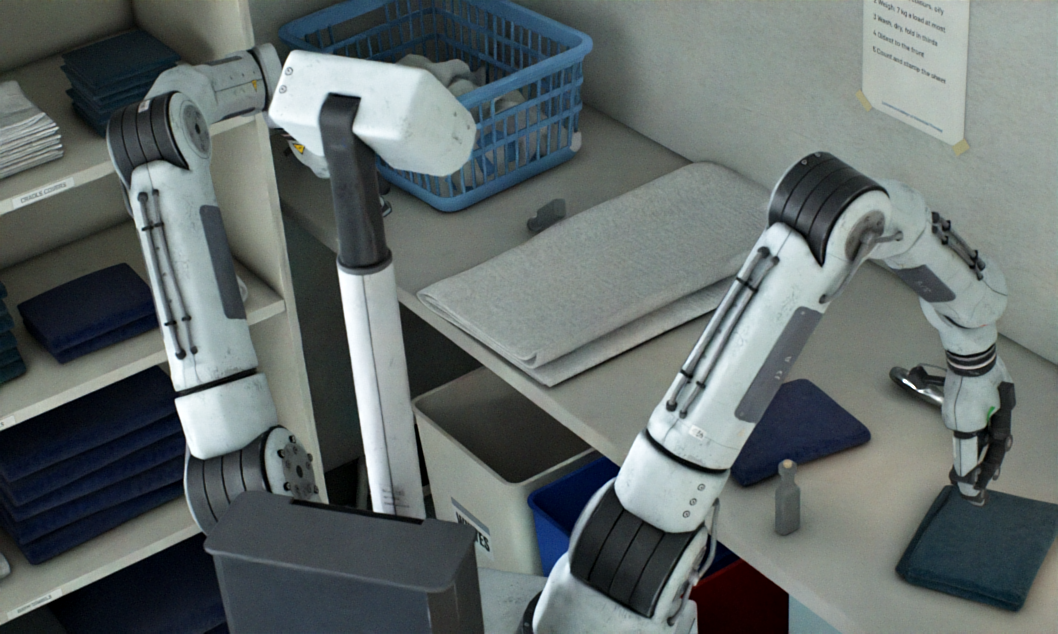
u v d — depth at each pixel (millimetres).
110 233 3438
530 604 2146
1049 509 2476
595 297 2987
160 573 3576
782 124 3122
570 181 3341
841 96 2972
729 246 3086
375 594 1803
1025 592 2355
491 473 3241
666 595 1987
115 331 3118
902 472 2605
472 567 1836
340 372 3933
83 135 2981
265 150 3062
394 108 1715
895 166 2928
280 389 3388
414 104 1712
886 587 2413
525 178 3348
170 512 3327
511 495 3230
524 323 2936
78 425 3195
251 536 1855
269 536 1853
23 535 3188
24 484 3150
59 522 3219
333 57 1755
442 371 4099
